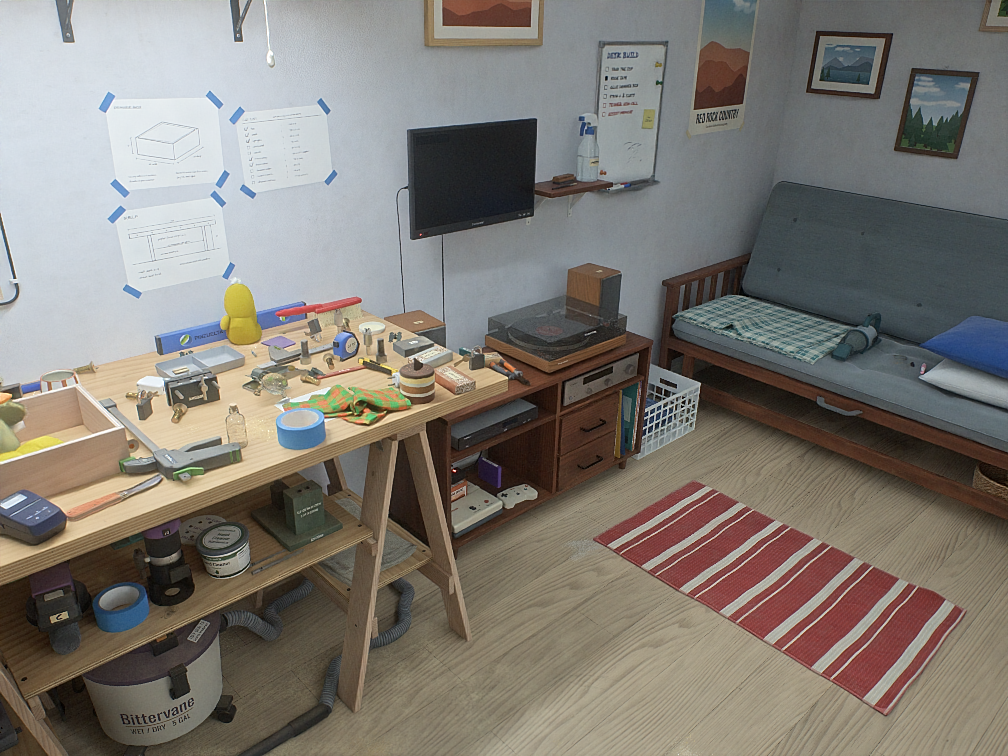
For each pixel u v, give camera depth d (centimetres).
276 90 218.3
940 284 341.0
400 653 234.9
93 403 167.9
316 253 243.5
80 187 192.4
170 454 162.1
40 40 177.3
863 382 311.9
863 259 363.3
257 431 178.1
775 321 361.8
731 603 257.5
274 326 236.3
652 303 378.7
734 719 215.9
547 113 291.4
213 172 213.5
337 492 261.2
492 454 319.6
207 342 223.2
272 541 194.9
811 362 326.3
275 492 202.3
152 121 198.7
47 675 154.4
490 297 301.8
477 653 235.7
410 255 268.8
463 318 295.5
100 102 189.5
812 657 236.3
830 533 295.6
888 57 362.7
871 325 361.2
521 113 282.7
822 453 350.2
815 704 221.4
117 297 206.8
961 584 270.6
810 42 386.2
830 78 382.1
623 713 216.8
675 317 371.3
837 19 374.2
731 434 364.1
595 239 333.8
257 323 225.6
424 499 213.9
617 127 319.2
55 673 155.0
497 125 265.7
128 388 196.4
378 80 239.0
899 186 374.5
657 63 322.5
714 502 311.0
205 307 224.3
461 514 274.5
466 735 208.9
